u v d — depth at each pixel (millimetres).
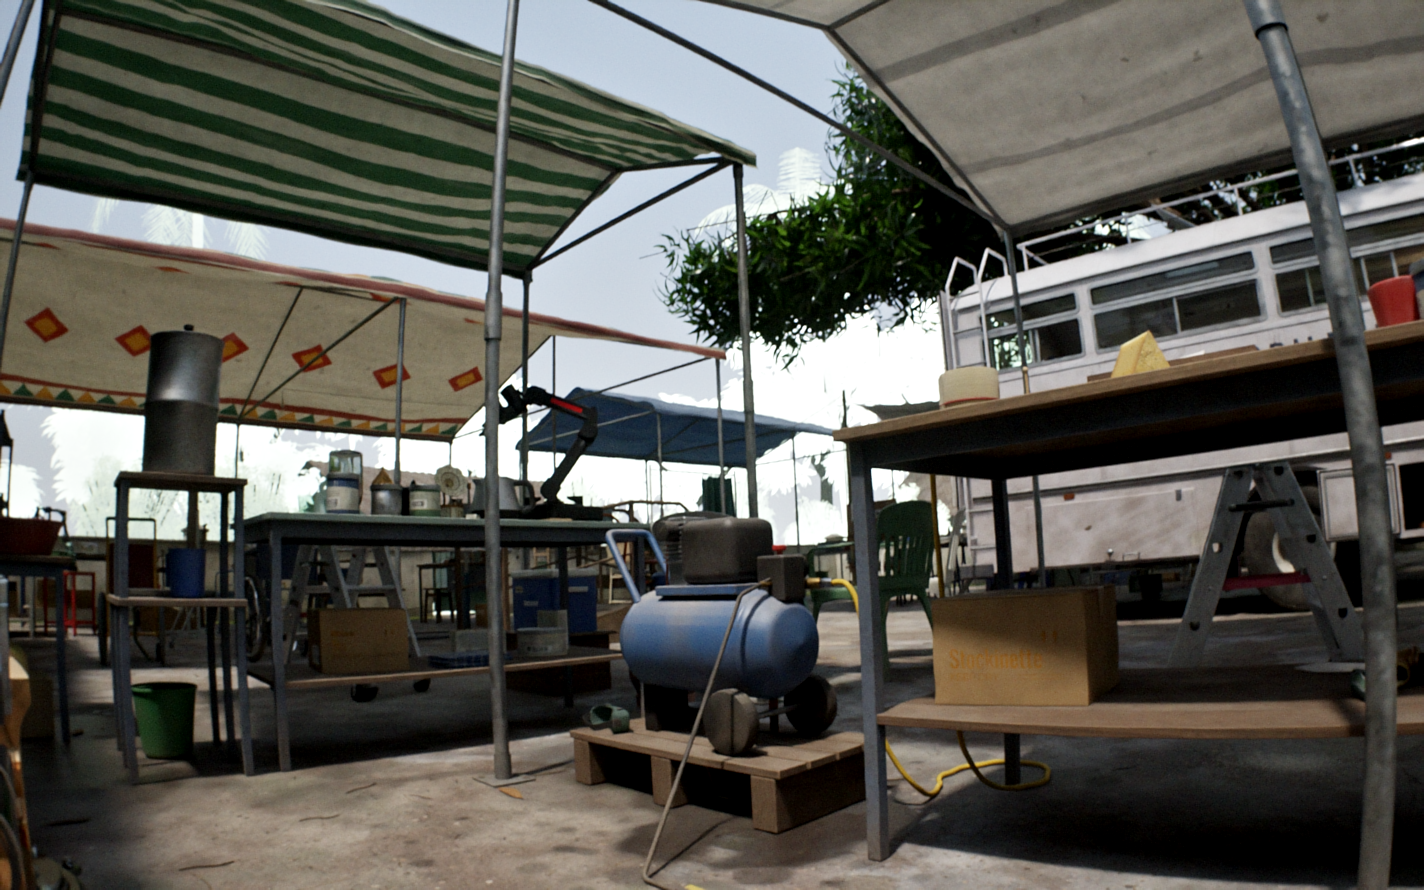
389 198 3930
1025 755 2122
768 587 1907
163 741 2045
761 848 1539
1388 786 766
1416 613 3712
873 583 1493
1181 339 5370
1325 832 1177
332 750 2403
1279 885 1021
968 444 1375
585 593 3975
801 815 1681
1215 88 3552
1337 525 4406
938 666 1512
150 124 2974
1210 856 1200
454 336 9310
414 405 10438
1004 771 1980
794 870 1403
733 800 1906
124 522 1830
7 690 716
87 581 8259
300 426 10033
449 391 10411
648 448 14284
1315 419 1435
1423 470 4595
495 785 2035
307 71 2989
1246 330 5035
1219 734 1035
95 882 1078
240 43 2737
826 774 1757
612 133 3597
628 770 2163
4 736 842
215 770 2000
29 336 6571
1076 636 1357
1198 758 1828
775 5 3504
